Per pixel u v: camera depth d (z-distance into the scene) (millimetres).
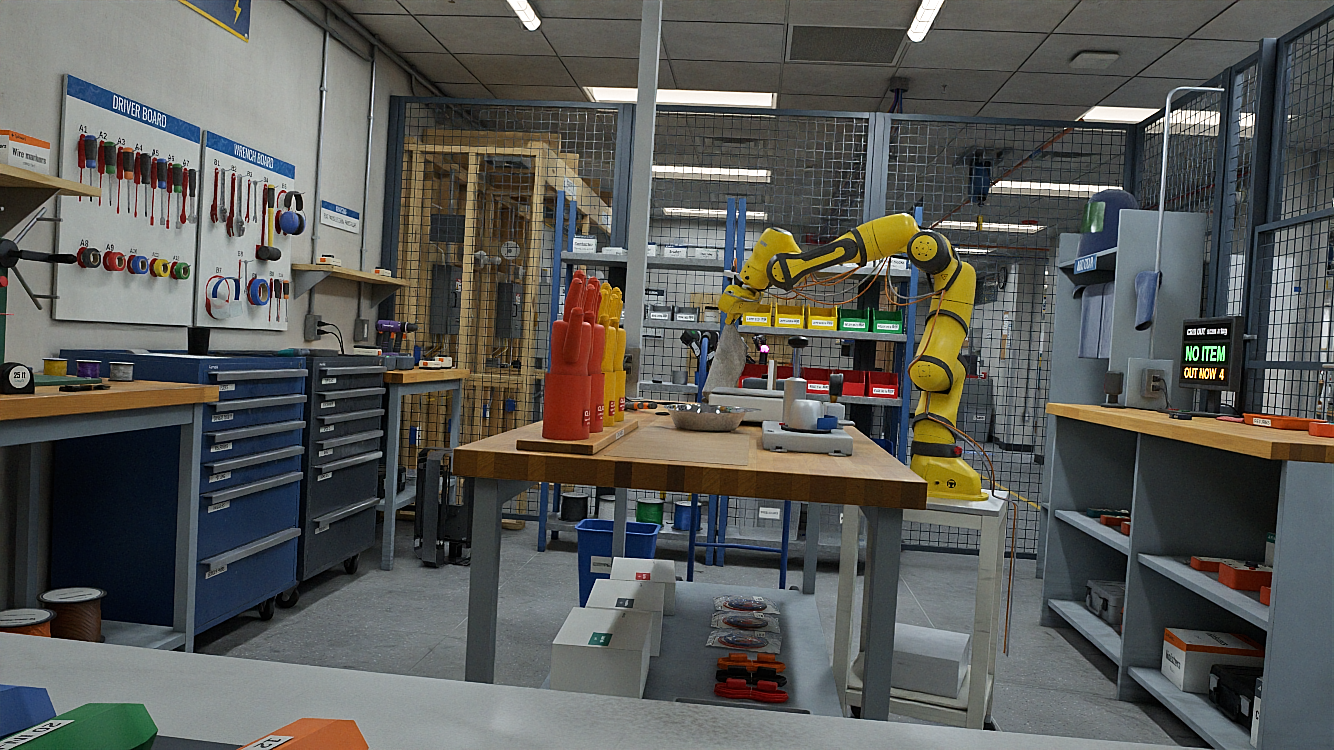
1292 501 2238
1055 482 3995
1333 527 2230
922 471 2549
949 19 4278
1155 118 4673
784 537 3568
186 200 3452
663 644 2579
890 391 4724
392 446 4283
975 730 478
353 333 5023
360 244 5039
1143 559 3070
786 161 7684
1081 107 5558
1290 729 2250
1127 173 4923
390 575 4220
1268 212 3556
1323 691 2241
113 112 3026
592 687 2087
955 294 2526
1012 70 4953
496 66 5470
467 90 6044
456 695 484
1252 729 2497
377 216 5238
